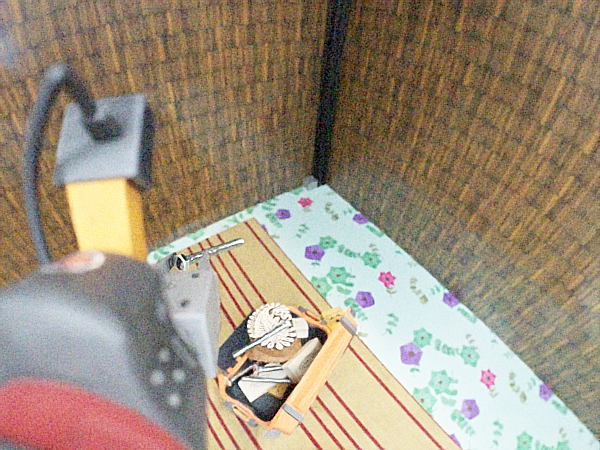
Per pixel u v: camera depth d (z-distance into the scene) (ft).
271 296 2.278
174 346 0.327
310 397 1.271
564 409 1.526
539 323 1.651
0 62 0.893
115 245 0.360
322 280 2.415
